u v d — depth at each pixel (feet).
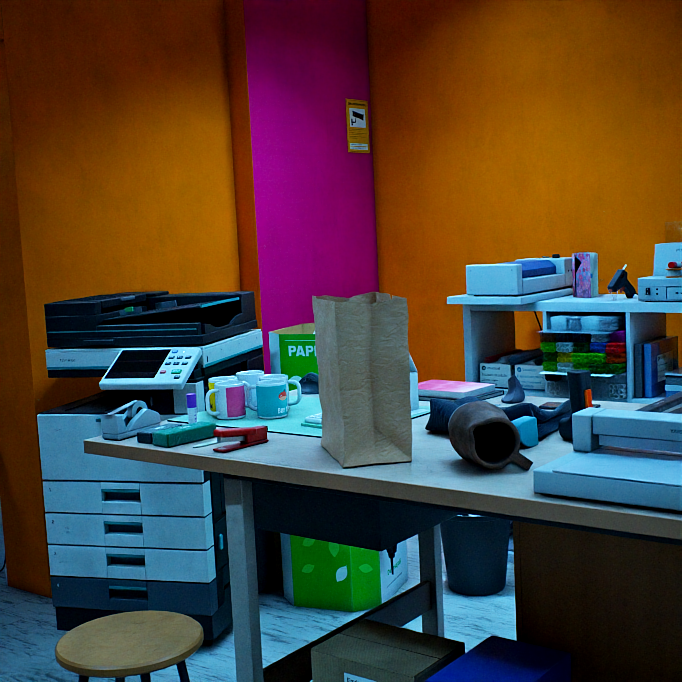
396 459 7.298
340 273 16.993
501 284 13.718
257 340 13.442
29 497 14.035
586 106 15.199
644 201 14.839
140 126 14.473
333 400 7.363
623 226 15.073
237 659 8.213
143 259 14.616
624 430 6.469
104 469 11.937
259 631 8.174
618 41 14.793
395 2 16.983
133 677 11.354
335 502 9.263
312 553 13.067
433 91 16.745
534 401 9.499
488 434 7.354
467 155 16.504
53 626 12.979
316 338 7.832
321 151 16.510
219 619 12.064
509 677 7.406
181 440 8.311
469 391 9.612
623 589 7.637
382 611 9.621
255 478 7.832
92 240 14.107
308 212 16.296
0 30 13.140
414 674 7.625
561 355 13.467
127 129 14.349
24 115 13.409
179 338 11.844
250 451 7.945
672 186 14.568
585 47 15.102
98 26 13.992
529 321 16.184
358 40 17.197
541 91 15.603
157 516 11.841
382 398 7.258
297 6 15.943
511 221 16.168
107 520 12.008
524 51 15.694
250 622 8.089
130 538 11.955
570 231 15.586
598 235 15.323
